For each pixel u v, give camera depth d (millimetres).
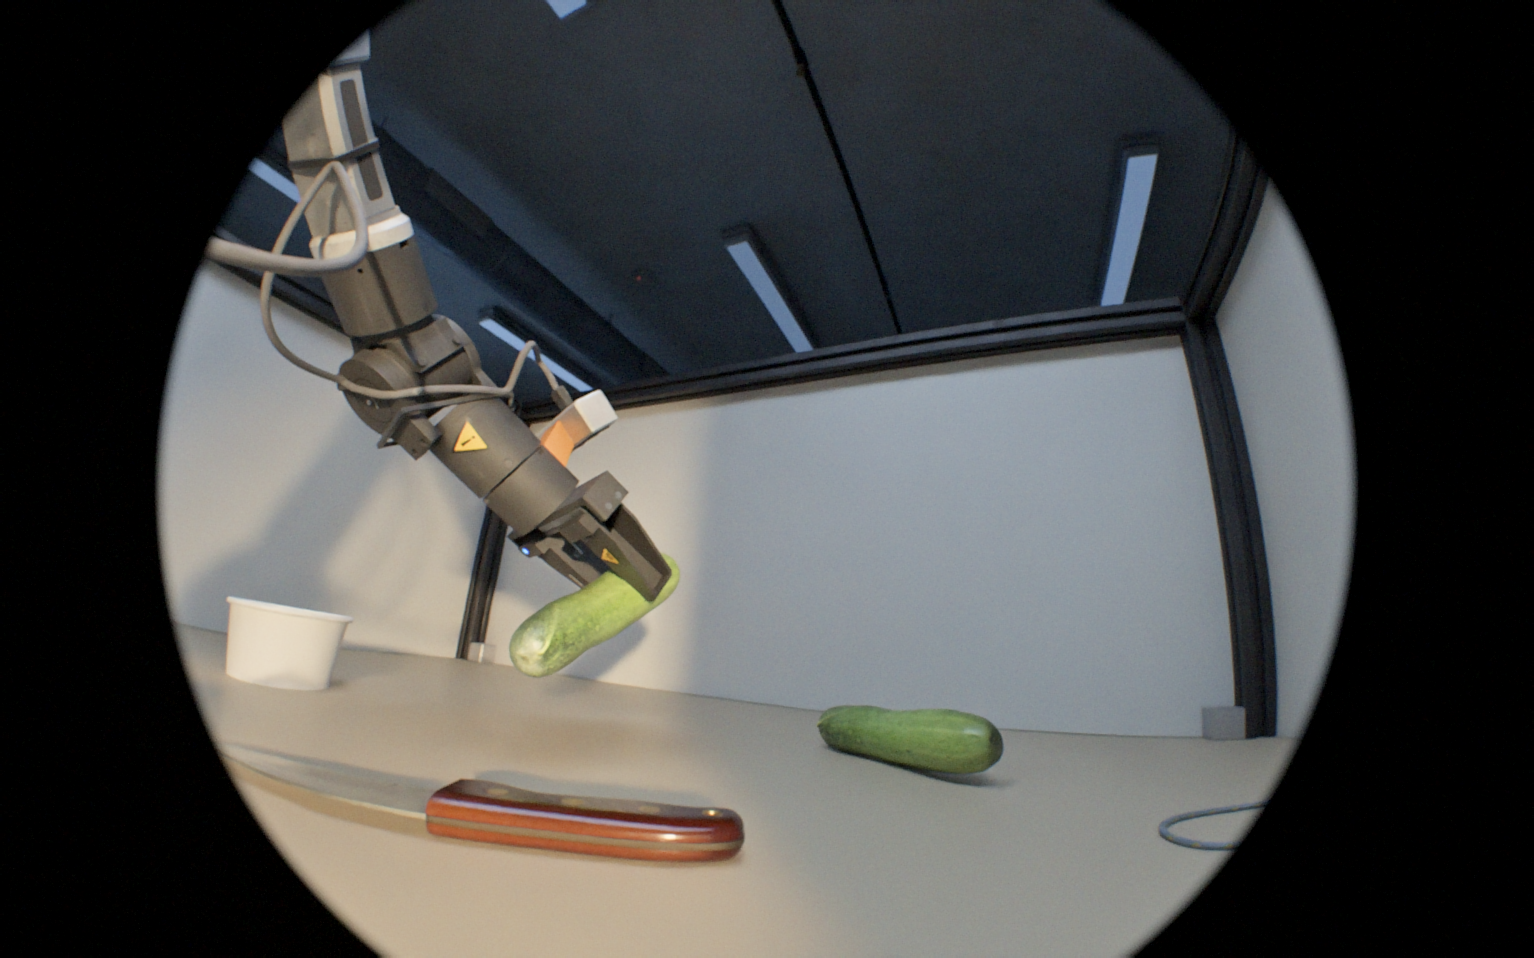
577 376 4469
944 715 355
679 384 988
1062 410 718
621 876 162
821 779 329
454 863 151
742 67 1960
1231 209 457
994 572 694
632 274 3276
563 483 354
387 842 155
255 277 684
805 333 3597
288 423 765
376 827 165
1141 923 126
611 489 325
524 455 339
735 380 932
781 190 2566
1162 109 1831
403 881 131
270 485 737
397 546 933
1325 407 383
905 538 759
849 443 843
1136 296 2988
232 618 375
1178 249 2569
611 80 2036
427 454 1000
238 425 693
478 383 349
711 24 1794
